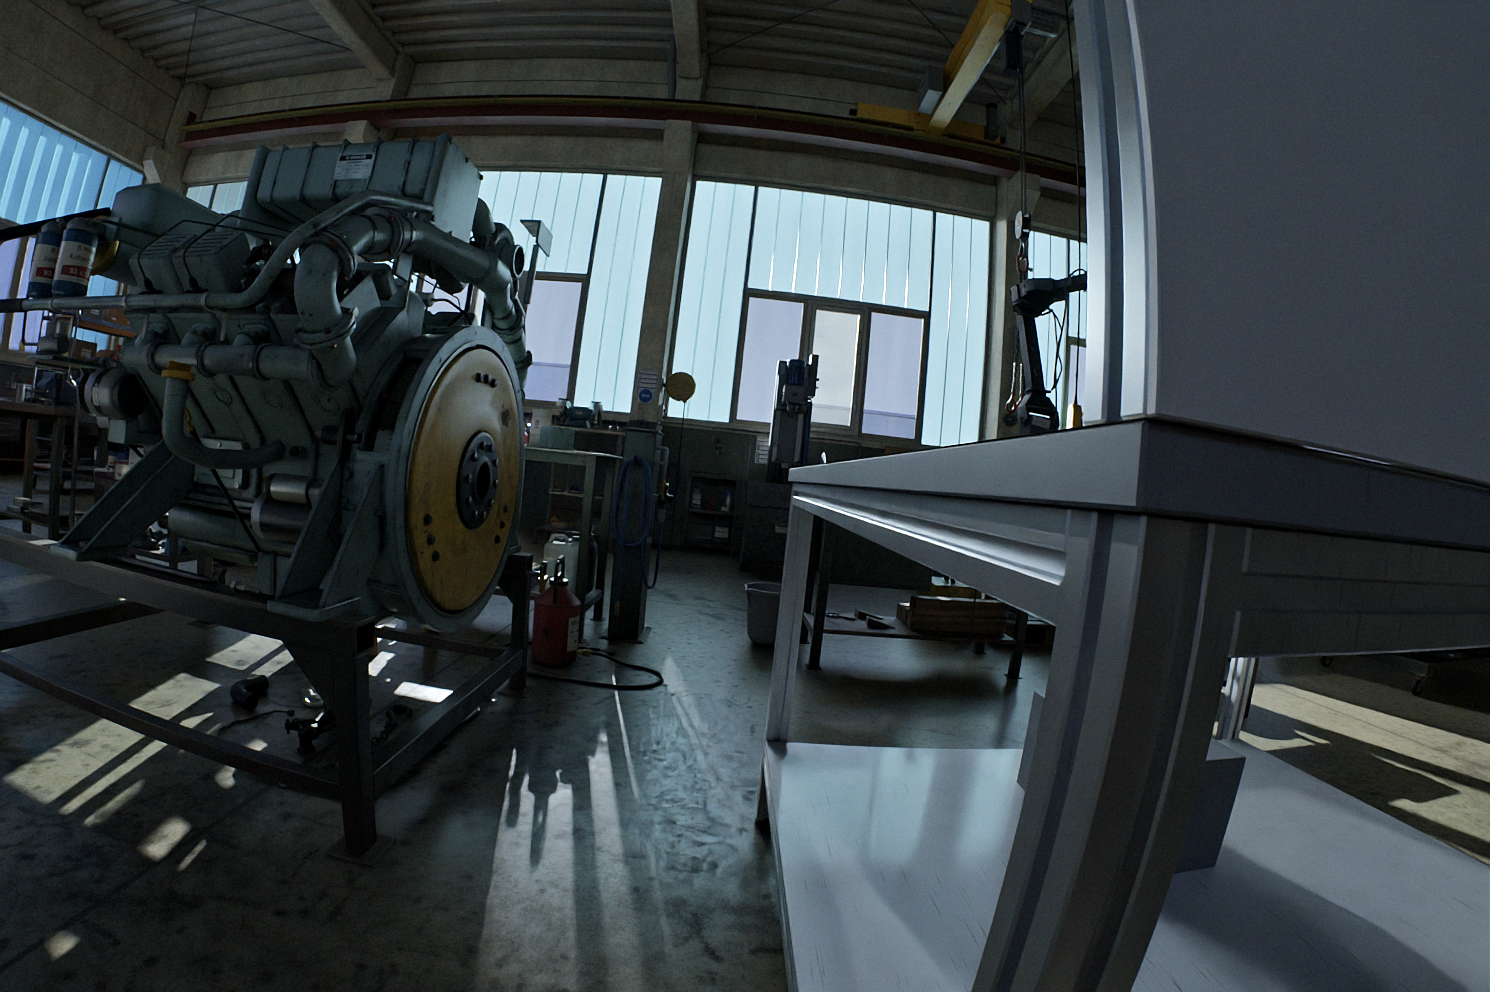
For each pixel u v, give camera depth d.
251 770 0.996
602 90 6.889
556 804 1.366
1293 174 0.170
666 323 6.580
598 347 7.003
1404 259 0.173
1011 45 4.043
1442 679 2.594
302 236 0.895
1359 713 2.152
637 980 0.835
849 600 4.632
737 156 6.907
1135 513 0.190
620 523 2.924
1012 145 6.705
